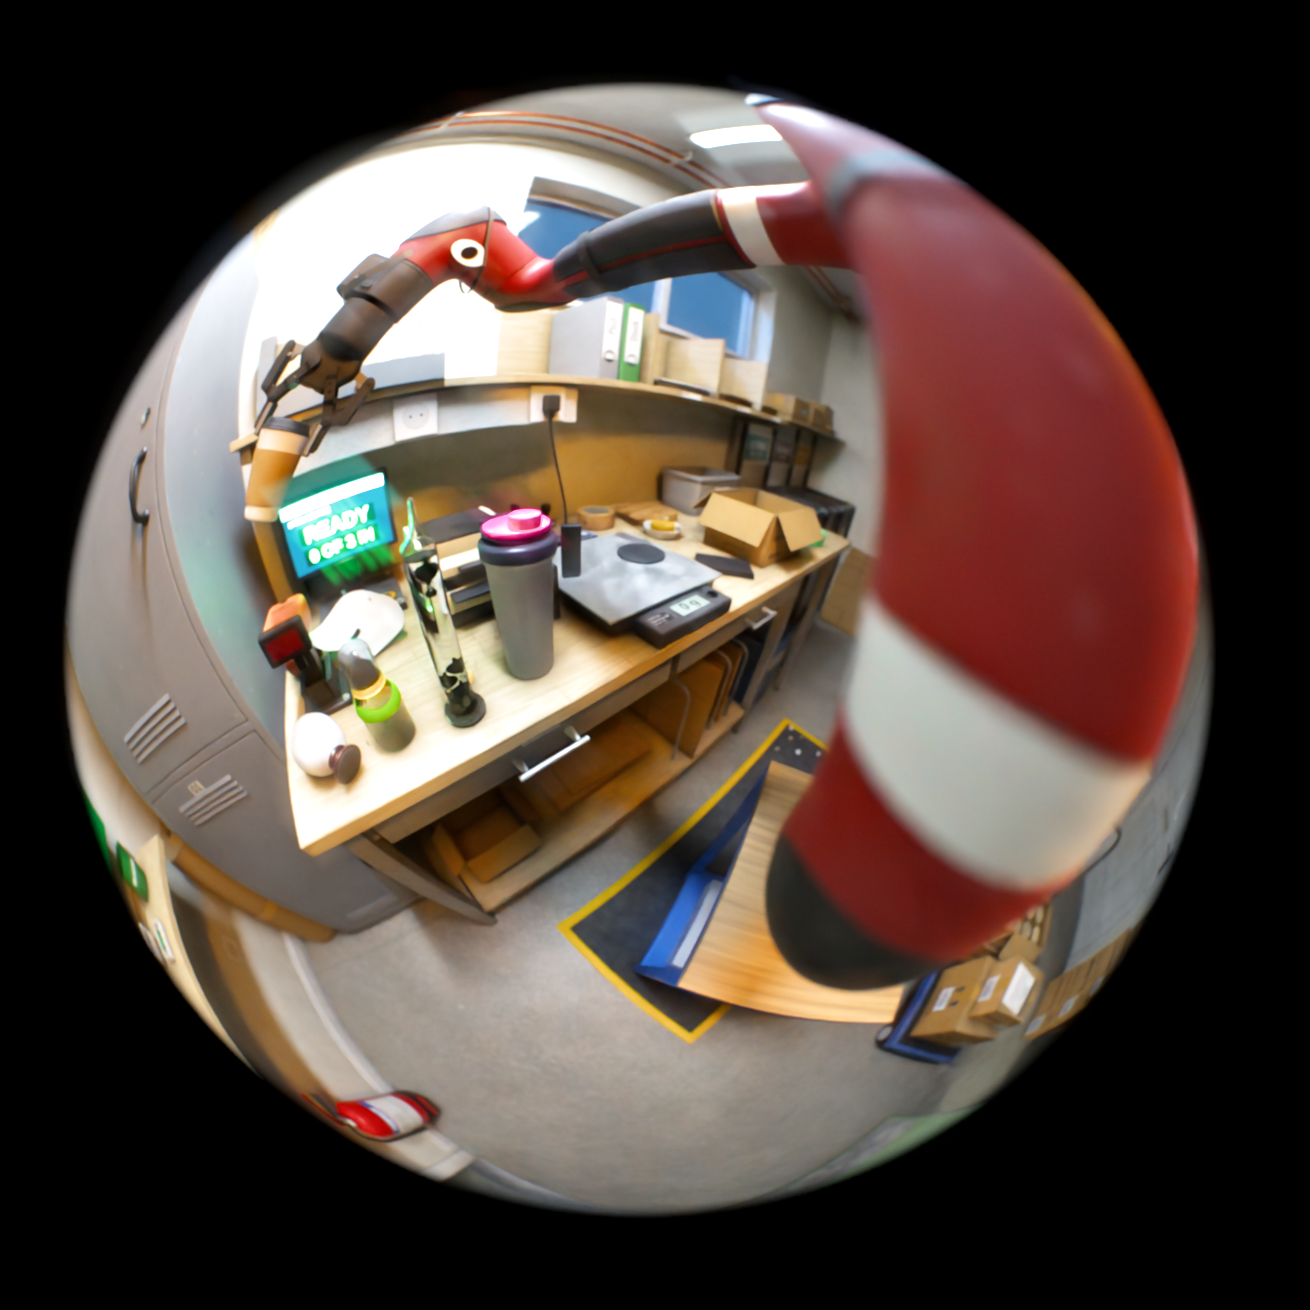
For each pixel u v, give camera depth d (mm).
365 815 277
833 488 2117
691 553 887
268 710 338
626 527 1008
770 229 90
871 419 1654
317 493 407
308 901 432
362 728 364
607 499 1175
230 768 252
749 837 438
